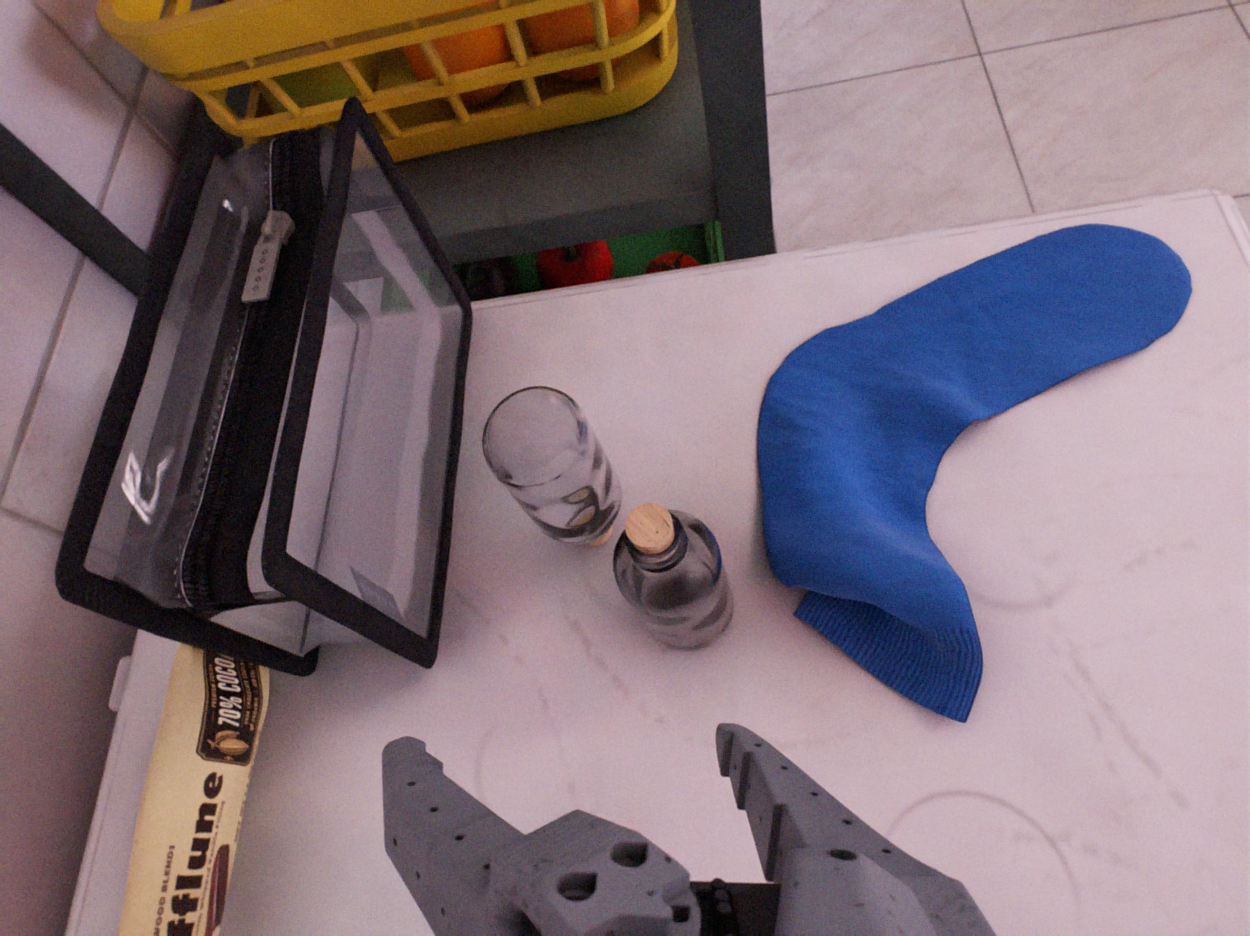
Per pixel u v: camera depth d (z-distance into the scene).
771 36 1.753
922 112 1.572
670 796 0.315
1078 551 0.322
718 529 0.358
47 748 0.439
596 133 0.511
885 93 1.613
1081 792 0.287
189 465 0.277
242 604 0.271
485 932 0.120
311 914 0.324
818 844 0.140
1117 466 0.333
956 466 0.348
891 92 1.611
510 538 0.378
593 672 0.342
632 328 0.415
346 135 0.307
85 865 0.355
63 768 0.448
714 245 0.775
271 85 0.472
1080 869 0.277
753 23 0.373
